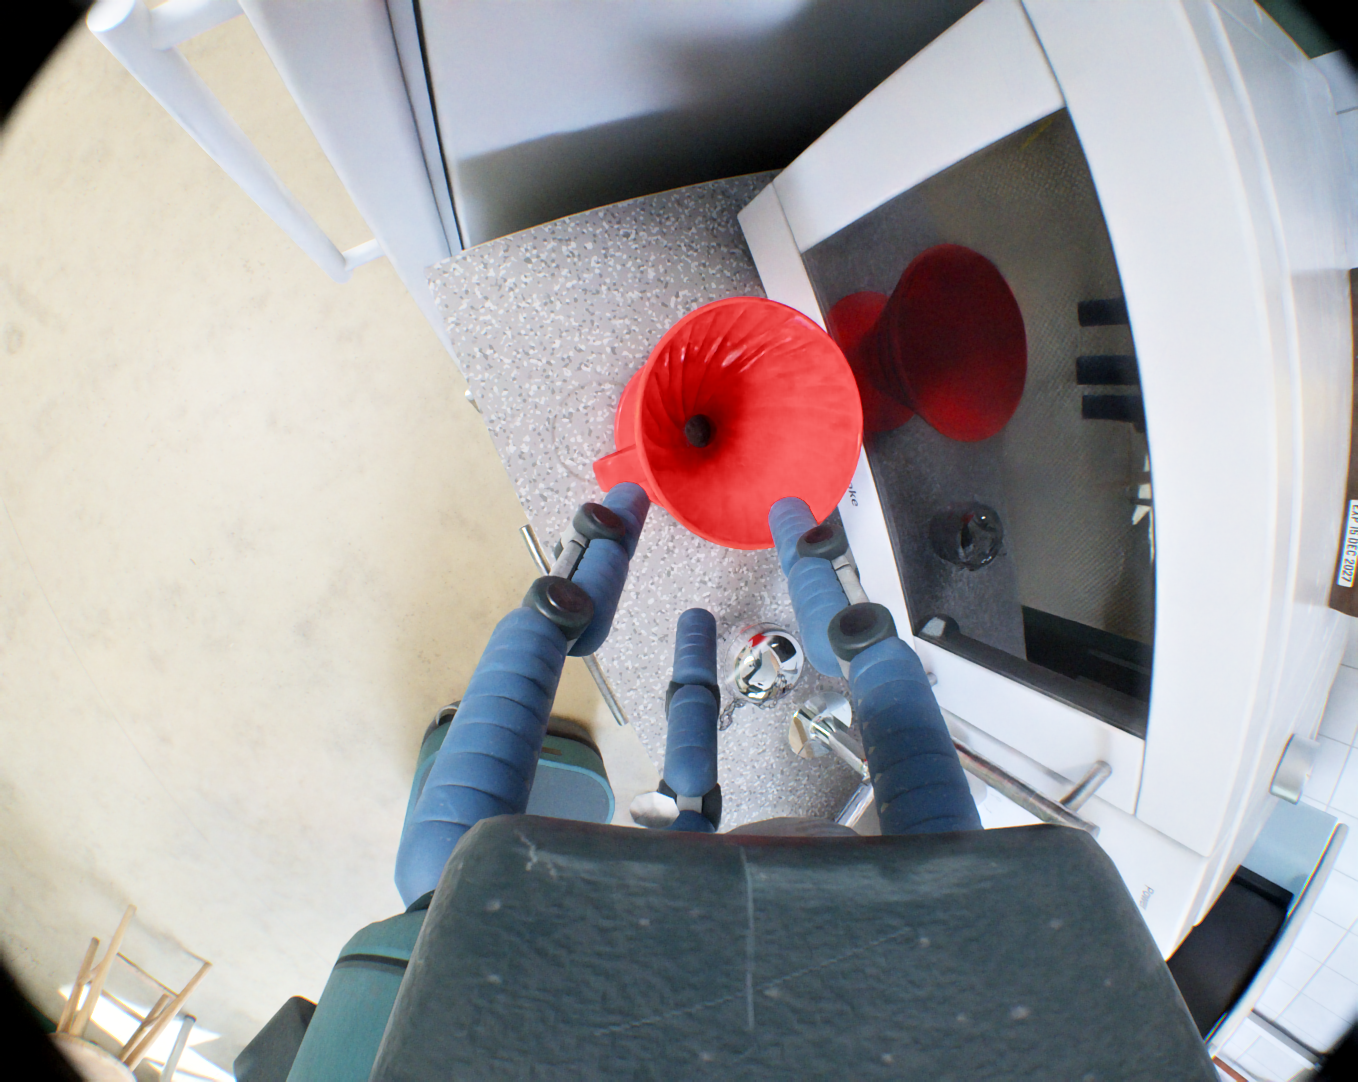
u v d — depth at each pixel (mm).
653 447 226
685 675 174
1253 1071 413
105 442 773
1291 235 90
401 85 171
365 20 122
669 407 254
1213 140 75
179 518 872
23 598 719
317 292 910
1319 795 337
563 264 274
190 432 855
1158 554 146
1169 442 128
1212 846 149
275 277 867
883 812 74
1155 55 75
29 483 698
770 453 282
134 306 748
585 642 111
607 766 1330
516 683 83
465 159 253
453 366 1046
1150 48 74
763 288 317
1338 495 147
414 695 1129
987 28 107
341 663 1058
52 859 773
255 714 994
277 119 780
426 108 203
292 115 791
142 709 878
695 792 135
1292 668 143
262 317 874
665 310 299
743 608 350
